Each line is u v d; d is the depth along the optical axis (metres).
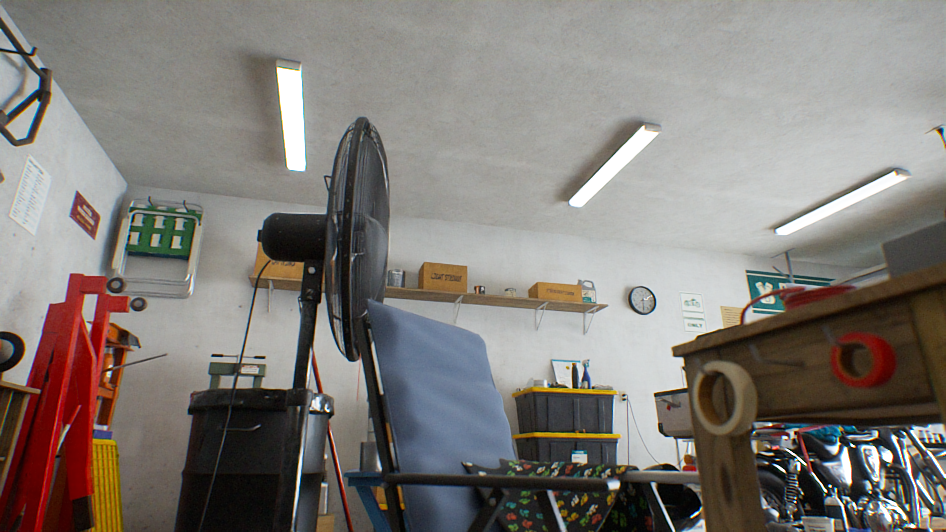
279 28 2.941
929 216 5.153
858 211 5.054
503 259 5.319
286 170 4.382
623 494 1.433
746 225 5.360
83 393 2.920
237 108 3.613
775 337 0.753
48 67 3.259
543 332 5.175
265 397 2.002
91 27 2.954
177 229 4.475
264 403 1.995
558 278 5.408
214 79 3.340
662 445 5.114
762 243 5.801
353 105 3.571
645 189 4.657
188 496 1.938
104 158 4.149
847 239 5.688
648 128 3.704
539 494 0.931
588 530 1.240
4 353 2.523
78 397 2.909
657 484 2.184
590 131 3.839
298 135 3.796
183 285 4.437
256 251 4.722
